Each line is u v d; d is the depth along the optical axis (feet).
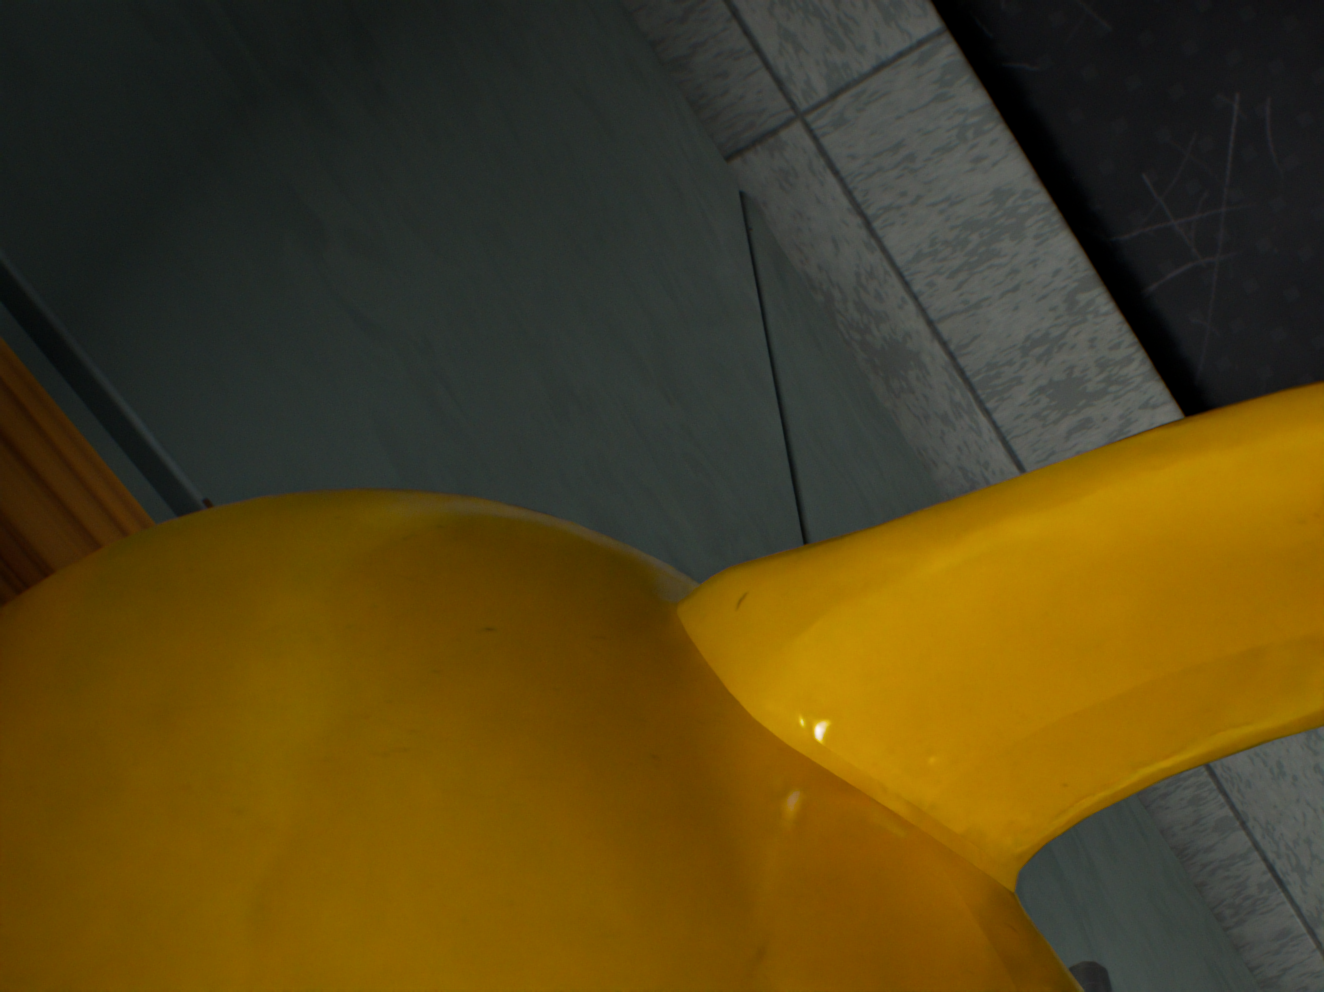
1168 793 4.365
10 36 1.524
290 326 1.710
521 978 0.363
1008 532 0.426
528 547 0.509
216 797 0.400
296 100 1.948
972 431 4.011
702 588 0.498
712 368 2.777
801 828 0.426
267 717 0.423
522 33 2.733
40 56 1.550
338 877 0.380
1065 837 3.298
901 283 3.884
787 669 0.458
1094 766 0.455
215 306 1.610
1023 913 0.473
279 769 0.407
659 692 0.454
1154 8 3.677
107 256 1.499
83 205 1.503
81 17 1.639
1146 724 0.443
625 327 2.521
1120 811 3.780
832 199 3.811
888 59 3.719
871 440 3.417
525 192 2.426
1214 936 4.011
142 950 0.368
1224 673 0.426
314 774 0.405
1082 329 3.949
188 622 0.463
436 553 0.493
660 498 2.335
